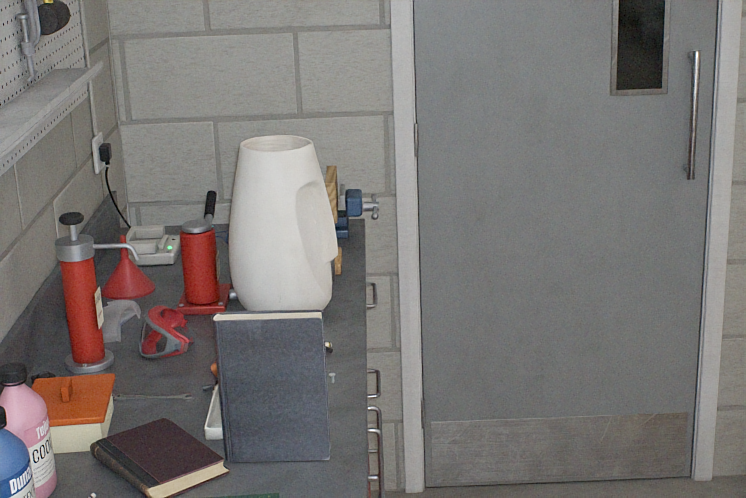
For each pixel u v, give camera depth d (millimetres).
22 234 2210
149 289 2520
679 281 3247
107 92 2968
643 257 3223
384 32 3018
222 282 2570
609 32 3023
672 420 3384
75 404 1881
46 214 2373
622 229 3196
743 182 3157
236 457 1806
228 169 3132
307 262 2258
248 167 2234
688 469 3438
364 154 3122
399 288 3229
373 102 3076
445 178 3145
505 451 3411
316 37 3020
